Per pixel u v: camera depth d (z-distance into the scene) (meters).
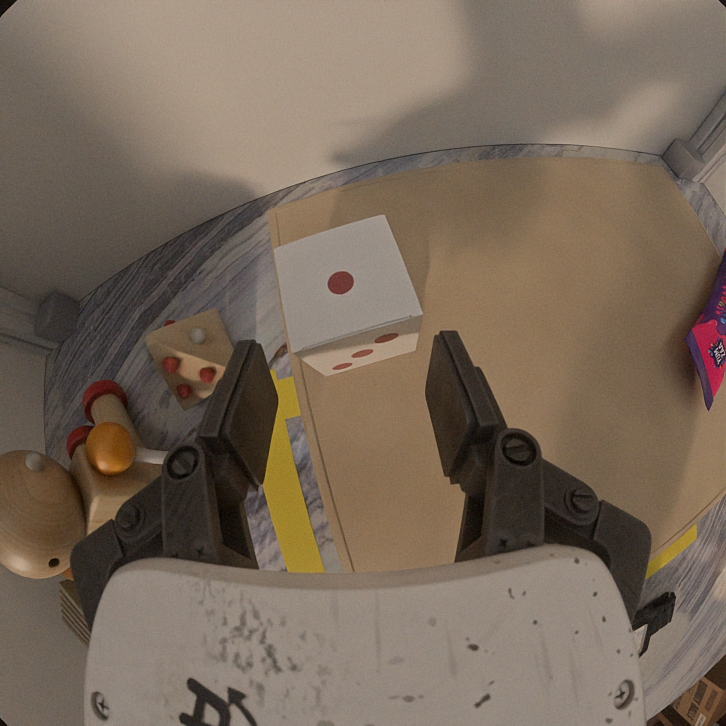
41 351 0.188
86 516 0.080
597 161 0.170
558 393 0.138
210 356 0.142
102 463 0.087
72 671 0.075
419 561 0.129
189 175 0.149
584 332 0.143
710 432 0.114
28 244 0.114
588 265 0.151
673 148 0.146
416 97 0.136
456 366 0.077
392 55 0.104
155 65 0.069
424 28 0.087
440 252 0.163
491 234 0.162
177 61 0.073
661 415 0.125
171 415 0.164
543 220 0.161
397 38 0.093
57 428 0.178
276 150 0.156
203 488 0.053
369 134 0.162
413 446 0.142
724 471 0.104
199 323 0.148
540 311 0.149
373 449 0.144
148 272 0.194
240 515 0.069
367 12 0.075
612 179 0.164
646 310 0.140
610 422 0.130
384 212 0.174
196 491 0.052
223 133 0.129
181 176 0.146
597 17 0.054
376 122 0.153
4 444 0.126
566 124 0.156
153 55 0.063
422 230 0.168
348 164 0.185
